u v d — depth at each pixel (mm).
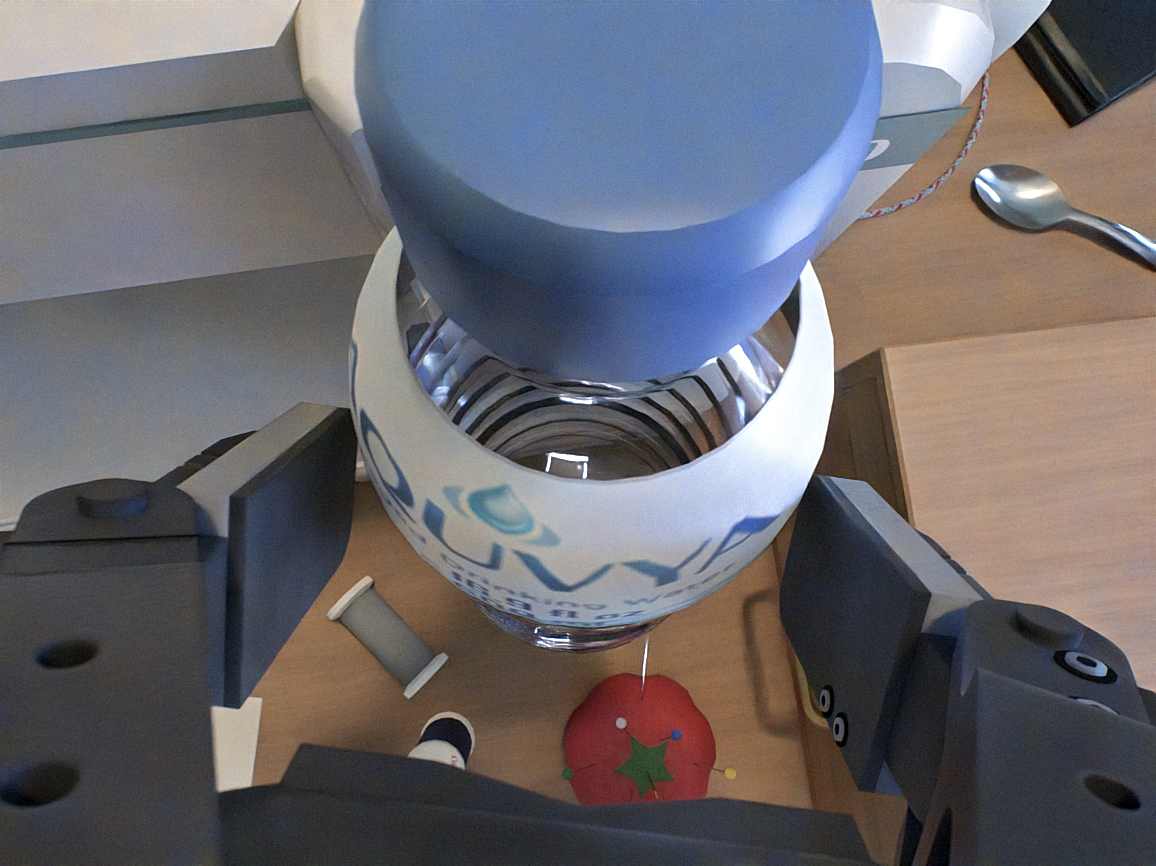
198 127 127
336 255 190
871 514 94
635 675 363
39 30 106
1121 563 244
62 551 57
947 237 413
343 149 123
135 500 64
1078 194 420
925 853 51
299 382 296
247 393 295
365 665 374
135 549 59
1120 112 427
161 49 108
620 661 380
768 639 385
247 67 114
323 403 296
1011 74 426
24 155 126
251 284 300
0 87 109
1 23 106
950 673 69
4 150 124
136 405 292
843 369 278
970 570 241
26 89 110
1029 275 413
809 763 373
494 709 375
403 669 354
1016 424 247
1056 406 248
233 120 126
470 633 378
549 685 378
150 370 294
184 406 293
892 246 411
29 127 119
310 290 300
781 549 376
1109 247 417
